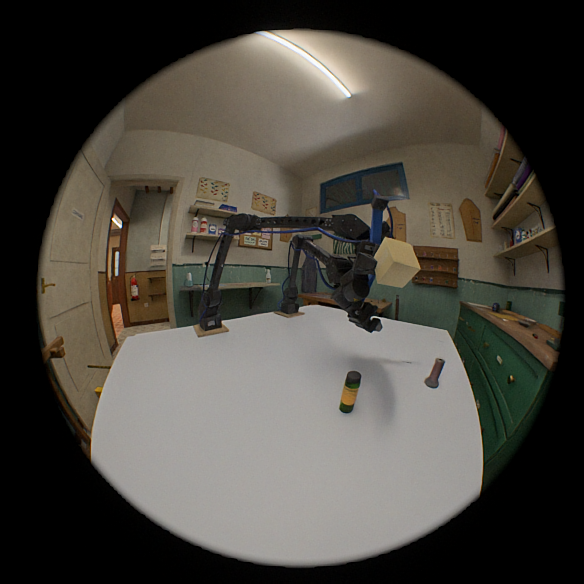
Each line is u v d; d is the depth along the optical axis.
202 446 0.151
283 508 0.073
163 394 0.233
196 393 0.279
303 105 0.776
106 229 0.776
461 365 0.341
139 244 1.834
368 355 0.526
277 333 0.733
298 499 0.089
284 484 0.115
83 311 0.371
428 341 0.598
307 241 0.689
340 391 0.343
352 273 0.352
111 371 0.195
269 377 0.395
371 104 0.610
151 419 0.151
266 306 2.250
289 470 0.141
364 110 0.723
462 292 1.005
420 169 1.057
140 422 0.127
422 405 0.241
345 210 1.905
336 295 0.415
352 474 0.126
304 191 2.392
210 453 0.143
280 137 1.308
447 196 0.934
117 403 0.124
